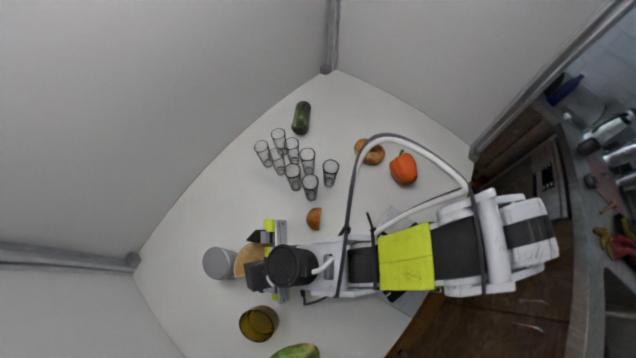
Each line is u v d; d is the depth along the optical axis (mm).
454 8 288
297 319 382
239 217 492
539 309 299
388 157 565
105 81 180
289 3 385
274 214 495
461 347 486
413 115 649
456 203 128
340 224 482
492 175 1154
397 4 378
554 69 201
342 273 209
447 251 132
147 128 312
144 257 428
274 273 222
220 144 565
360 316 382
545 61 216
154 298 376
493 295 531
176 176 469
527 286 392
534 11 170
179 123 387
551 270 330
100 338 174
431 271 140
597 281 192
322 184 529
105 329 197
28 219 134
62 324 132
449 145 591
